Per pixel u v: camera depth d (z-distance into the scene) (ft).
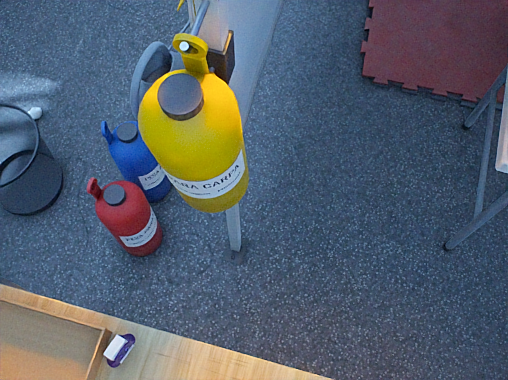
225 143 2.240
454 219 5.658
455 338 5.229
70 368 2.412
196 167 2.293
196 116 2.137
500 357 5.169
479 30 6.434
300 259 5.495
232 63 2.572
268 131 6.006
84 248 5.519
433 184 5.796
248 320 5.277
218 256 5.500
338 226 5.622
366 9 6.609
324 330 5.248
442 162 5.889
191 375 2.415
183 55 2.110
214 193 2.745
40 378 2.396
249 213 5.665
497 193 5.765
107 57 6.336
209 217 5.647
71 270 5.438
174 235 5.575
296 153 5.913
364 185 5.786
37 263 5.461
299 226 5.619
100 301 5.331
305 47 6.404
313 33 6.476
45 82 6.211
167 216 5.647
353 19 6.554
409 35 6.398
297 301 5.345
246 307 5.321
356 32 6.486
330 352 5.176
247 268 5.459
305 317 5.291
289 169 5.846
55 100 6.128
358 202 5.717
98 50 6.370
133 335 2.416
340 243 5.558
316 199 5.726
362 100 6.155
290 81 6.236
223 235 5.579
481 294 5.382
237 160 2.548
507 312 5.320
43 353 2.434
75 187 5.755
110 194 4.439
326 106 6.123
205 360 2.438
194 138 2.152
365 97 6.169
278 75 6.264
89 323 2.492
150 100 2.191
